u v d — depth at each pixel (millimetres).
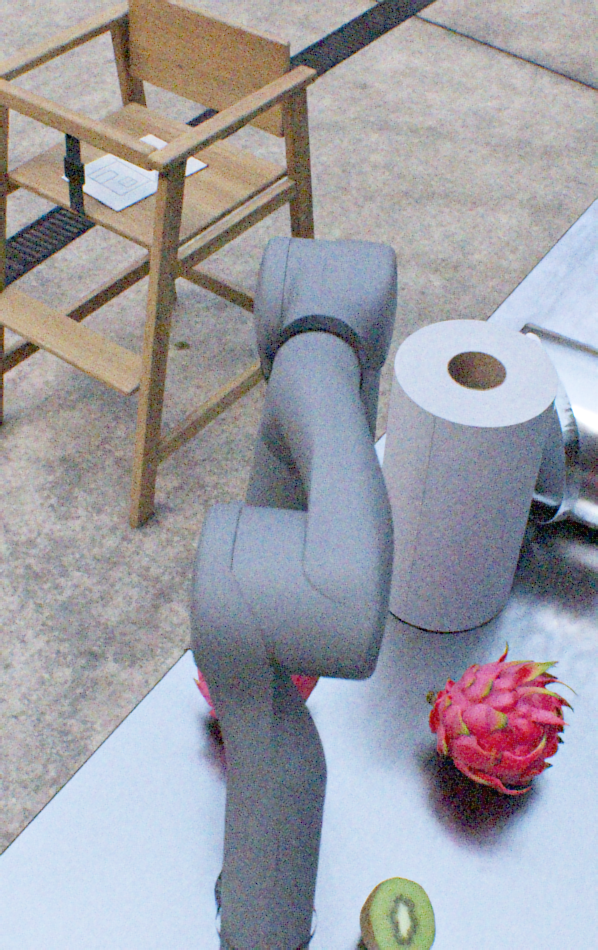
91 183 2249
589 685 1082
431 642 1108
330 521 513
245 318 2866
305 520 523
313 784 570
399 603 1112
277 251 689
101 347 2304
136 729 1033
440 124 3502
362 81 3654
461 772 1017
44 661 2192
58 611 2269
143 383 2232
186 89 2342
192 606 508
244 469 2536
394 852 965
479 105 3588
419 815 989
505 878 953
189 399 2672
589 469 1113
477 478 990
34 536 2390
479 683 970
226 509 527
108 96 3536
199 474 2521
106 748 1019
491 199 3250
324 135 3432
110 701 2141
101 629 2246
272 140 3402
